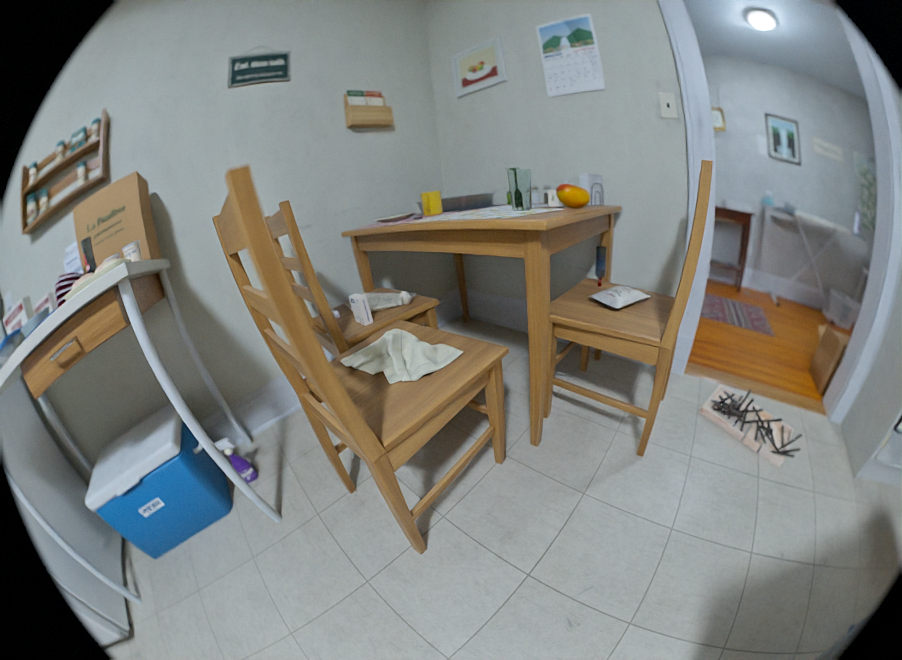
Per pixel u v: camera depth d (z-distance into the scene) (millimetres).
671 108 674
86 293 170
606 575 481
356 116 1009
